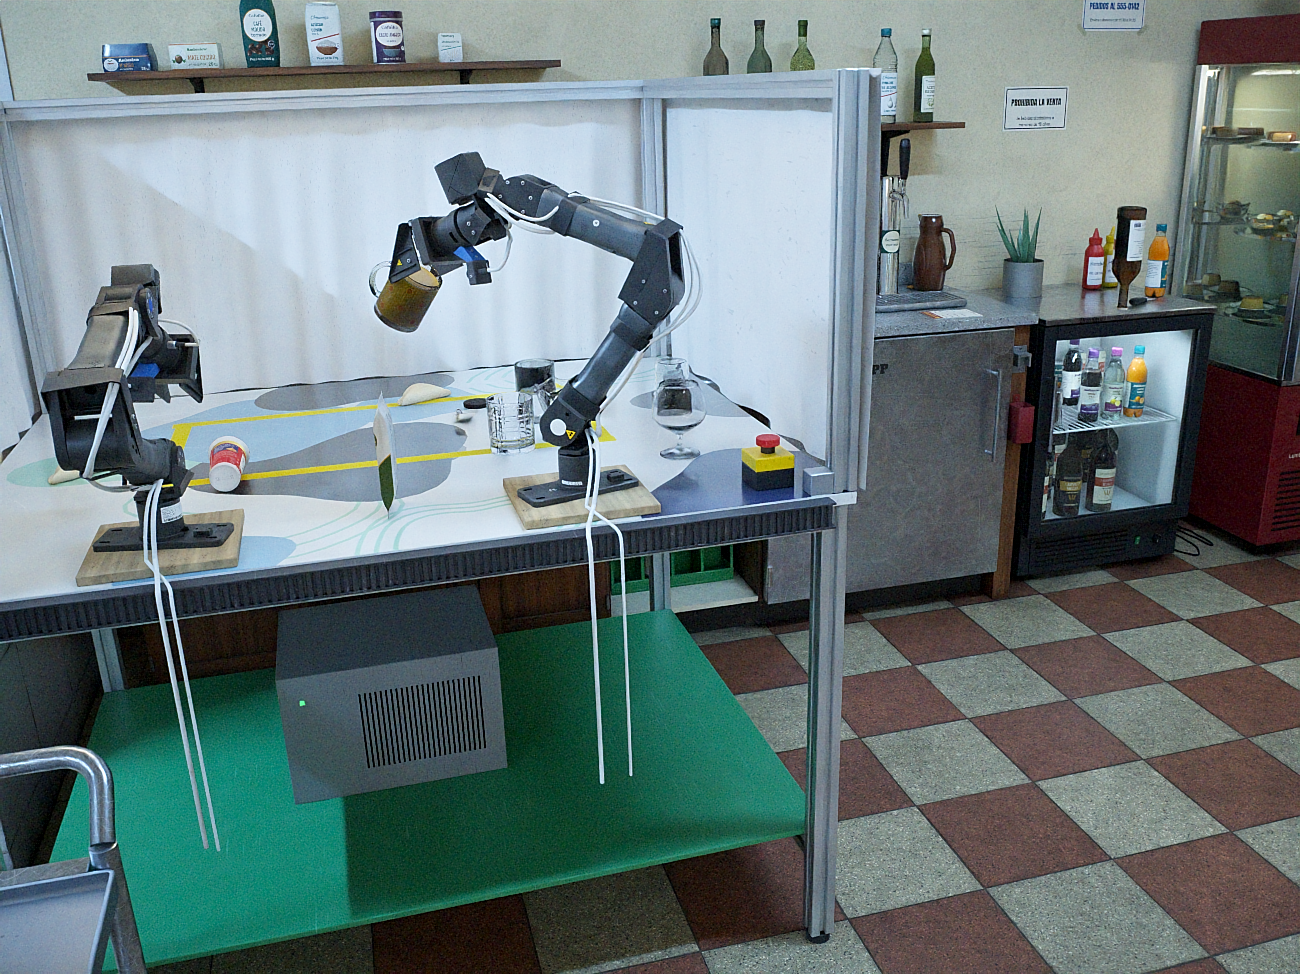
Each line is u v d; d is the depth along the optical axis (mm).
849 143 1668
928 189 3731
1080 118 3795
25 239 2342
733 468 1981
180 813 2204
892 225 3480
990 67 3655
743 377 2349
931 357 3222
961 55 3617
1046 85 3726
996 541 3479
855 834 2471
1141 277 4052
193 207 2461
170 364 1695
